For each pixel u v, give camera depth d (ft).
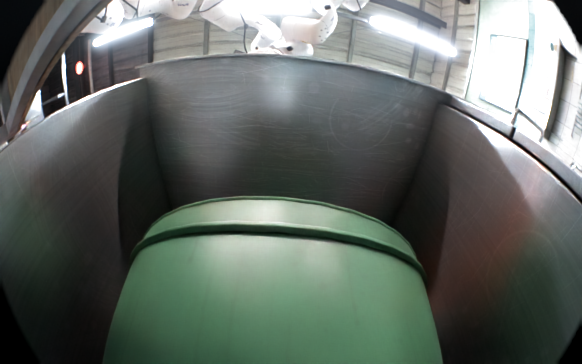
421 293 0.402
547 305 0.217
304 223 0.402
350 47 7.623
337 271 0.331
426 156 1.154
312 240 0.372
